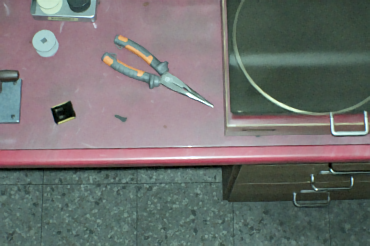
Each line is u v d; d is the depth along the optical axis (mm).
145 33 1306
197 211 2053
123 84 1279
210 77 1280
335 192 1830
